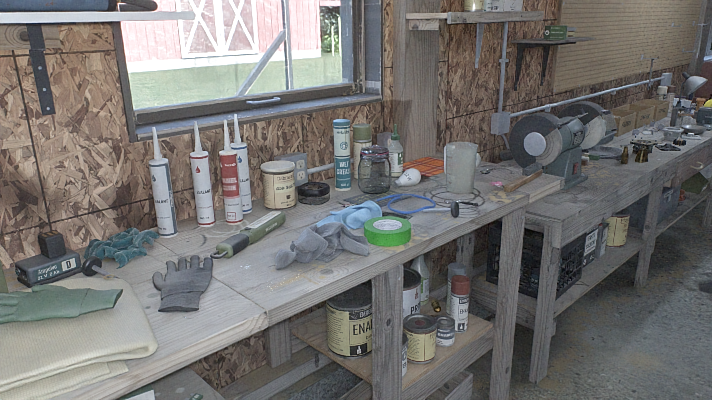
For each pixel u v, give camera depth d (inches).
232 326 41.18
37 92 49.89
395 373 60.52
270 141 69.56
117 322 38.47
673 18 159.93
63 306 38.16
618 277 127.80
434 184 74.59
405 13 78.34
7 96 48.44
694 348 100.52
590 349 100.73
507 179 76.30
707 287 122.54
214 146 64.08
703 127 133.61
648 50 151.67
